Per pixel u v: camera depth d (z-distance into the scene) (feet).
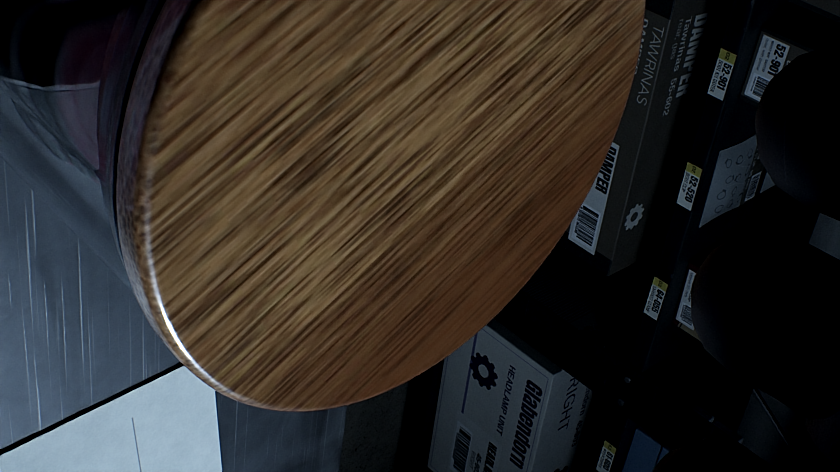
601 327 6.099
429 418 6.592
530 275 0.650
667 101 4.875
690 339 5.360
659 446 5.329
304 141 0.465
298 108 0.454
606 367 5.285
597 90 0.605
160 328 0.464
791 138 0.295
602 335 6.038
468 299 0.615
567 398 5.944
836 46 0.301
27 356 0.945
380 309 0.562
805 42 4.224
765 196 5.164
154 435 1.104
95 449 1.054
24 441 0.989
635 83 4.807
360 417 6.790
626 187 5.029
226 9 0.403
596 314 6.198
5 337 0.918
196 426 1.143
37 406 0.981
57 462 1.026
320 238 0.503
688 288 4.945
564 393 5.887
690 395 5.743
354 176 0.498
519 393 5.949
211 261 0.461
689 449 0.365
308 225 0.493
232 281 0.476
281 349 0.522
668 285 4.879
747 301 0.338
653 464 5.390
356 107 0.477
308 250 0.501
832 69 0.292
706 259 0.360
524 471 6.122
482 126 0.547
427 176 0.536
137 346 1.034
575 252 5.406
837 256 5.860
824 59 0.296
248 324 0.496
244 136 0.440
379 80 0.479
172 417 1.110
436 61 0.499
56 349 0.965
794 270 0.336
